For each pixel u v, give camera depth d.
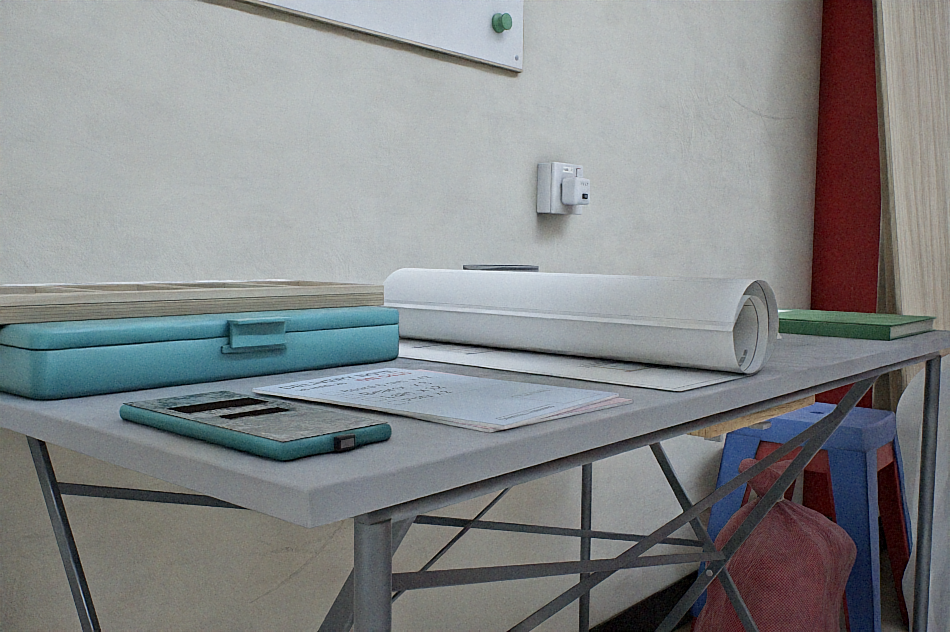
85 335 0.608
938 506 1.415
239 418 0.492
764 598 1.511
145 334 0.641
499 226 1.479
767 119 2.251
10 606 0.920
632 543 1.866
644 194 1.822
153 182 1.012
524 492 1.573
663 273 1.899
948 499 1.399
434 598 1.411
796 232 2.435
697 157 1.984
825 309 2.517
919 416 1.487
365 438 0.472
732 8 2.070
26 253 0.912
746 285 0.749
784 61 2.310
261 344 0.707
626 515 1.841
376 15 1.232
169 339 0.656
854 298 2.464
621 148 1.747
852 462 1.800
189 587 1.077
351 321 0.787
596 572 0.948
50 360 0.592
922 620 1.246
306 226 1.179
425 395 0.611
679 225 1.940
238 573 1.129
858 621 1.771
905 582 1.558
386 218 1.286
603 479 1.766
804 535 1.569
